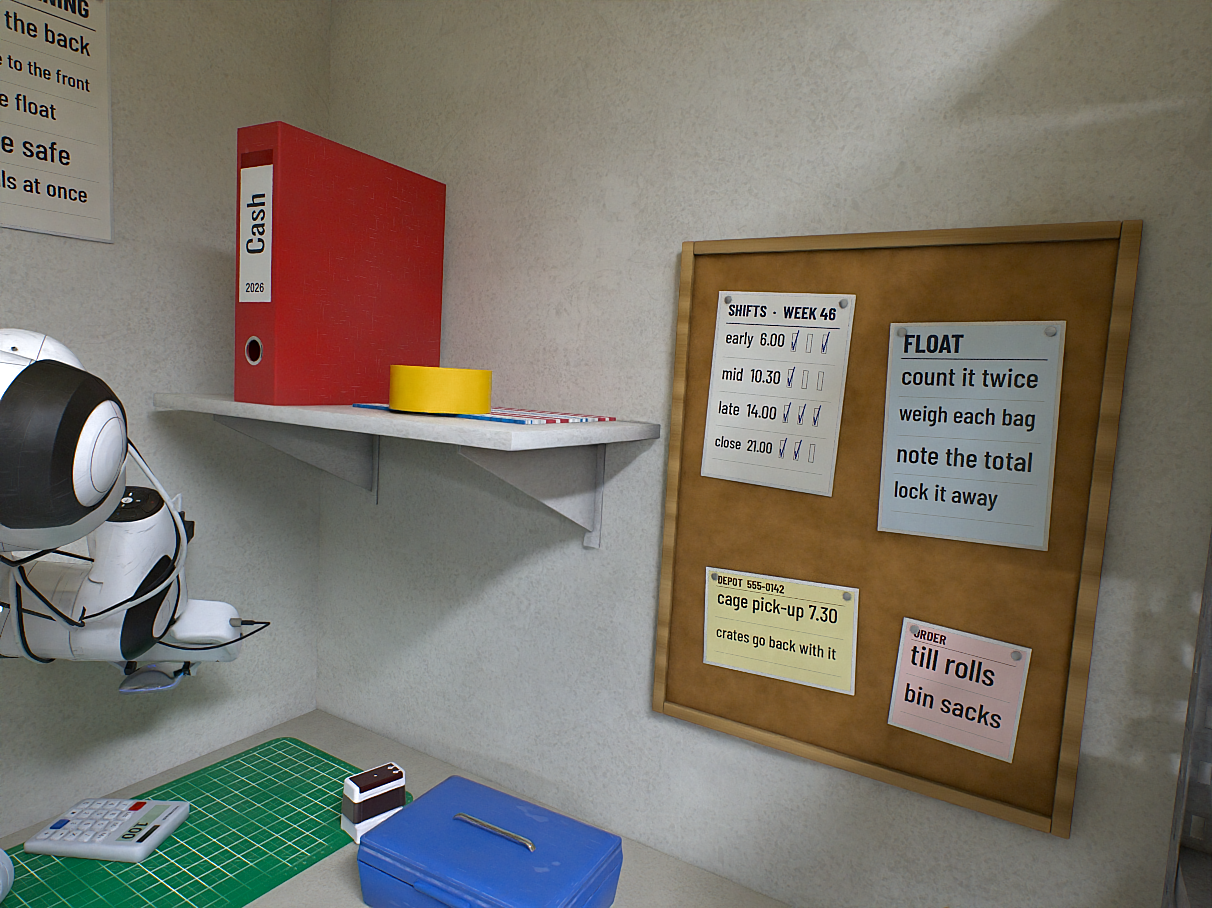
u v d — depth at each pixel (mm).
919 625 786
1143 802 705
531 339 1045
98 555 769
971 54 748
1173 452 680
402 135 1152
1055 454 716
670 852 970
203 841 926
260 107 1133
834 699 839
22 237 895
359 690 1265
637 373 961
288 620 1262
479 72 1069
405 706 1210
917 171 779
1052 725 730
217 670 1161
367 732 1229
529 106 1027
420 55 1125
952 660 771
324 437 1129
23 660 938
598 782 1023
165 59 1012
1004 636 748
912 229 784
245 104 1113
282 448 1070
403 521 1192
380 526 1219
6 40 862
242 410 900
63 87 913
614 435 849
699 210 906
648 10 928
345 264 946
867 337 801
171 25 1014
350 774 1095
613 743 1007
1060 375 710
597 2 964
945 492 767
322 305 920
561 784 1056
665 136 924
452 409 841
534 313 1040
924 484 777
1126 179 688
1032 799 742
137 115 989
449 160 1106
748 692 891
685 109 909
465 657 1138
